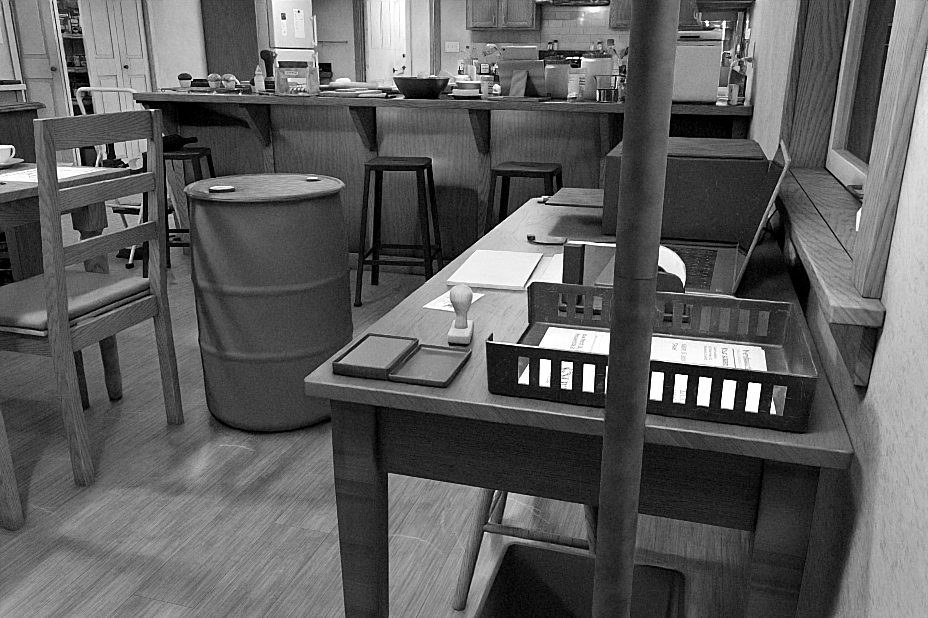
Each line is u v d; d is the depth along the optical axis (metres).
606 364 0.826
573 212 1.909
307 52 8.391
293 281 2.227
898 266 0.736
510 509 1.984
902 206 0.742
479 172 3.844
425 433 0.936
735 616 1.611
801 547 0.825
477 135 3.669
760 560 0.844
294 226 2.196
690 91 3.270
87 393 2.539
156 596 1.662
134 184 2.108
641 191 0.443
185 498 2.027
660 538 1.869
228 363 2.296
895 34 0.760
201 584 1.700
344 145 4.015
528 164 3.427
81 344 2.040
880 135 0.781
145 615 1.606
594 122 3.623
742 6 4.330
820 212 1.229
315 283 2.268
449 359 0.972
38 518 1.939
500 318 1.135
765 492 0.819
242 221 2.159
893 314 0.737
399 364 0.940
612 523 0.512
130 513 1.961
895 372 0.711
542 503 2.011
